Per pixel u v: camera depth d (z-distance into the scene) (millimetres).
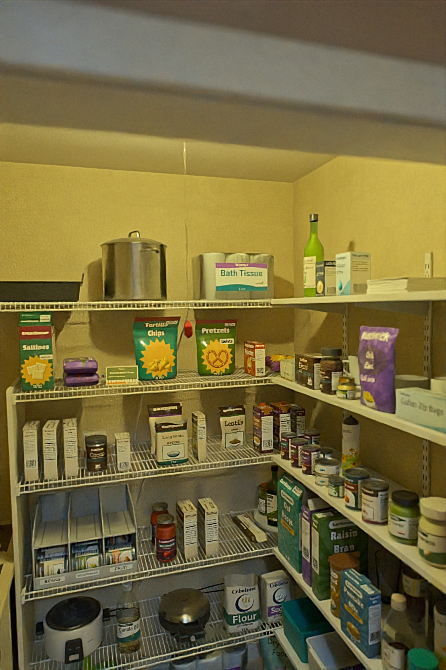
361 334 1378
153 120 527
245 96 482
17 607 1699
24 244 2004
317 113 518
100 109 496
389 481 1658
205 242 2247
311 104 503
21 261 2004
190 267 2231
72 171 2046
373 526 1323
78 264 2075
